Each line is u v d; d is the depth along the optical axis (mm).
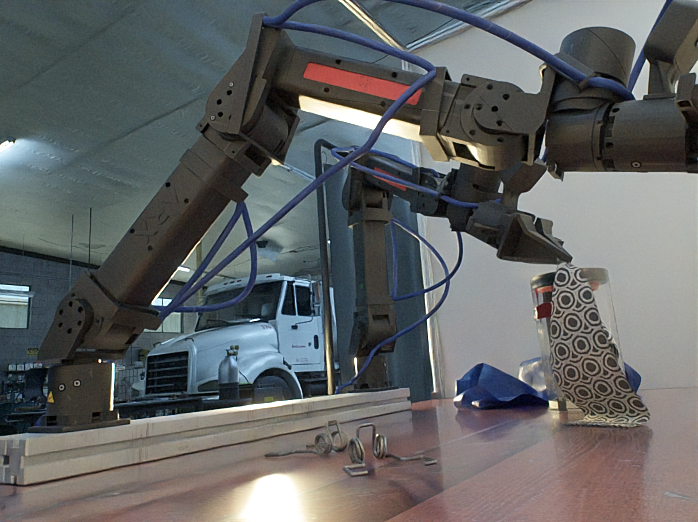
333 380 1852
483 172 717
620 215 1134
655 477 314
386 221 1043
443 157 512
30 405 11521
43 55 6609
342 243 2035
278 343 8656
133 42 6437
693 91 330
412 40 6629
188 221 535
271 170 10095
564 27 1258
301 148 9305
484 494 305
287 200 11620
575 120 435
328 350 1871
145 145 8969
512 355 1226
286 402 794
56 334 526
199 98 7668
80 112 7903
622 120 411
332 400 826
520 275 1240
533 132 433
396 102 464
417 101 481
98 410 532
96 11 5902
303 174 10245
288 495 343
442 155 508
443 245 1364
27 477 462
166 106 7849
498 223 680
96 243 13921
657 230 1090
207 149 533
